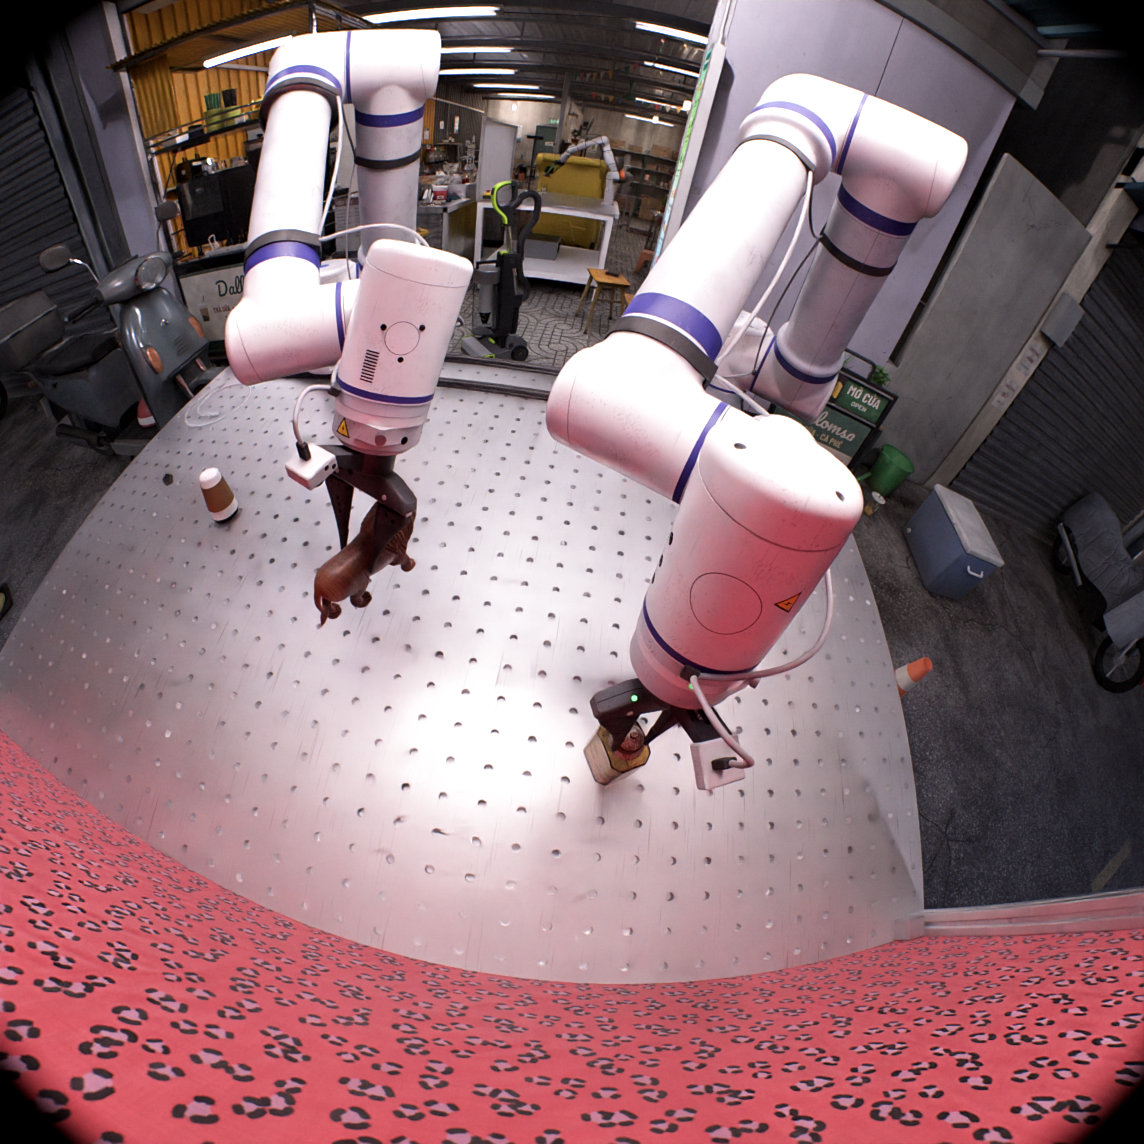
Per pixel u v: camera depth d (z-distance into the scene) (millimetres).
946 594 1895
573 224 4185
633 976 387
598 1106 126
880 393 1134
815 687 672
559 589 715
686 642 265
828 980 312
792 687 667
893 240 397
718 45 787
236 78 1290
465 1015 239
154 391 1114
